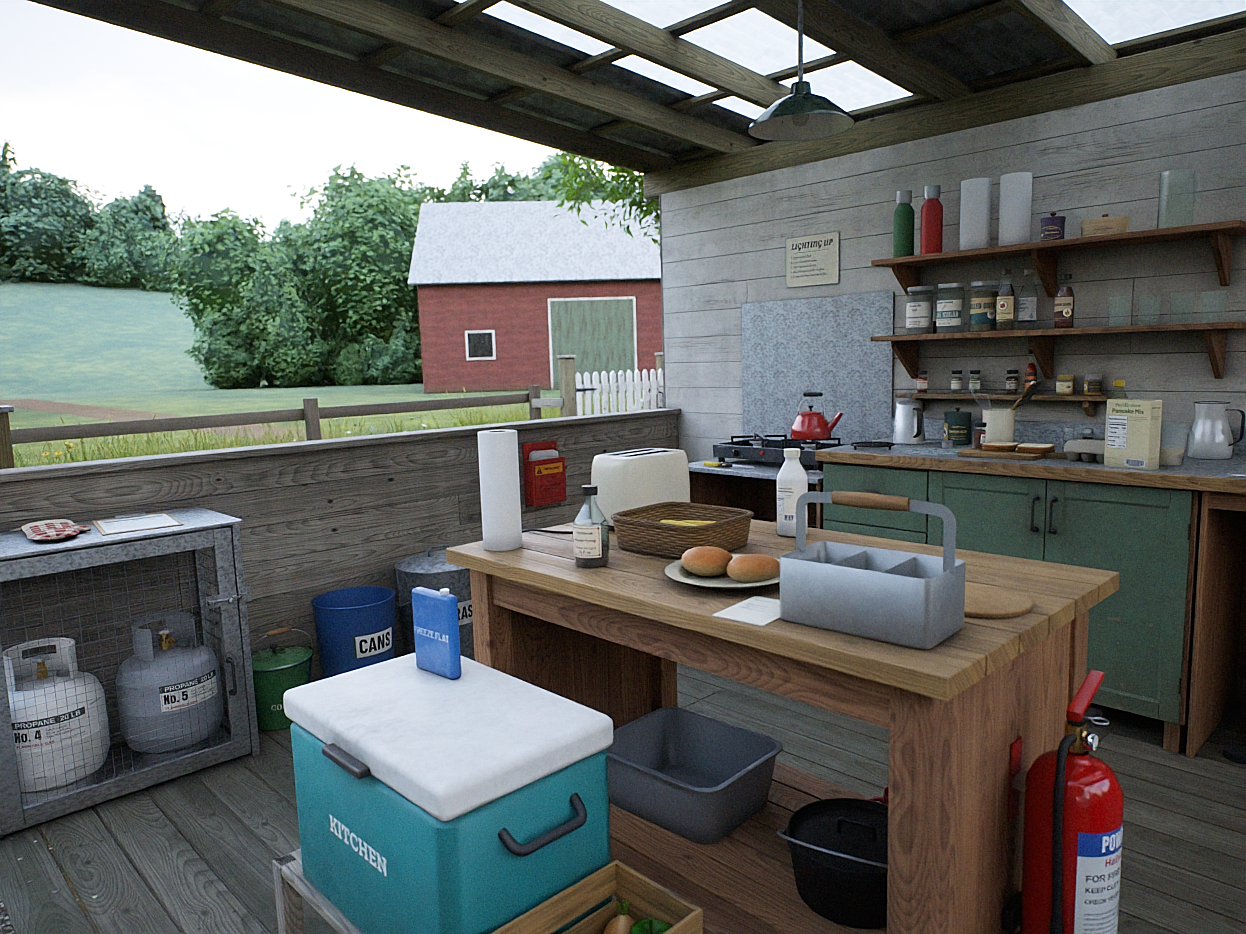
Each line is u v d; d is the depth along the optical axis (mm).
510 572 1885
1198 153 2997
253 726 2890
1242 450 2990
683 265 4747
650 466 2200
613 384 9131
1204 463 2824
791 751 2820
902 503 1335
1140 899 2022
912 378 3819
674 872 1820
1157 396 3171
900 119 3773
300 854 1780
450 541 3894
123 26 3058
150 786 2702
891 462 3271
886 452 3374
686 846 1919
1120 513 2745
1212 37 2943
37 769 2521
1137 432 2727
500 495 2003
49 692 2558
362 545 3592
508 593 1993
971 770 1372
